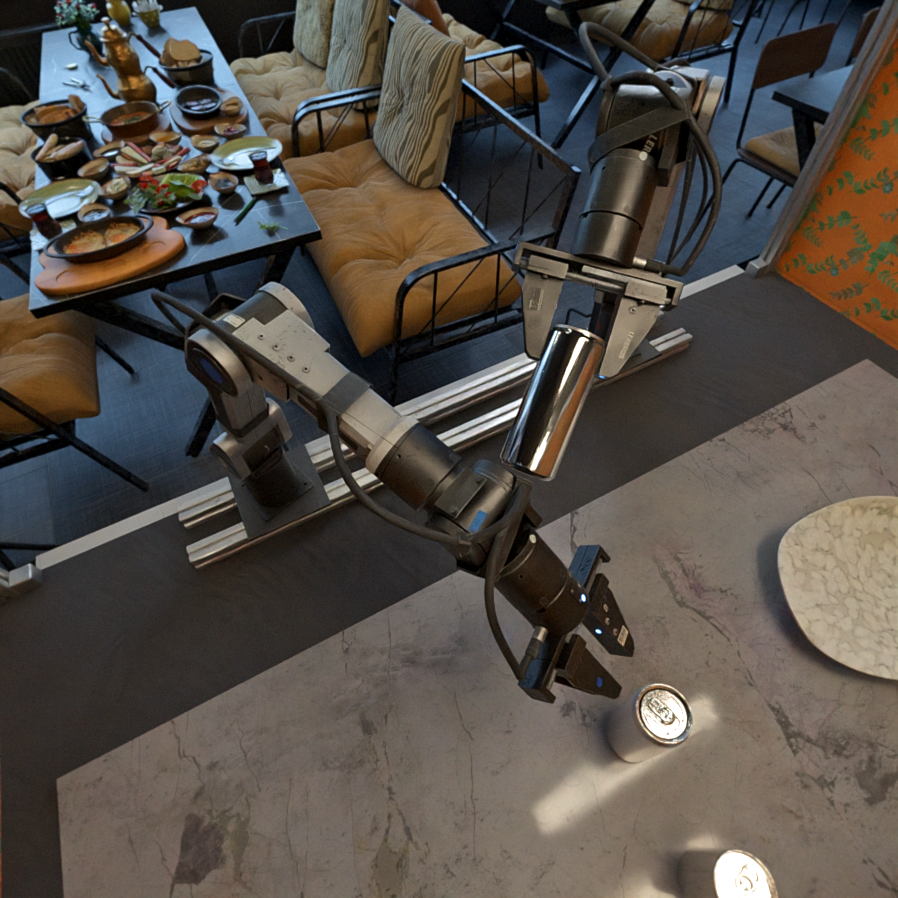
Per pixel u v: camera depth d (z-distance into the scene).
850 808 0.581
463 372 2.138
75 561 0.802
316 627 0.727
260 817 0.598
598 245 0.449
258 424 0.656
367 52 2.337
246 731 0.651
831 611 0.669
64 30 2.648
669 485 0.835
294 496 0.806
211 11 3.128
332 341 2.282
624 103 0.445
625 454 0.877
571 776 0.609
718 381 0.965
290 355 0.427
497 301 1.726
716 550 0.767
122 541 0.820
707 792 0.595
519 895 0.549
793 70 2.098
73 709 0.677
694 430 0.901
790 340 1.020
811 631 0.652
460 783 0.610
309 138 2.435
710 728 0.632
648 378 0.977
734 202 2.801
